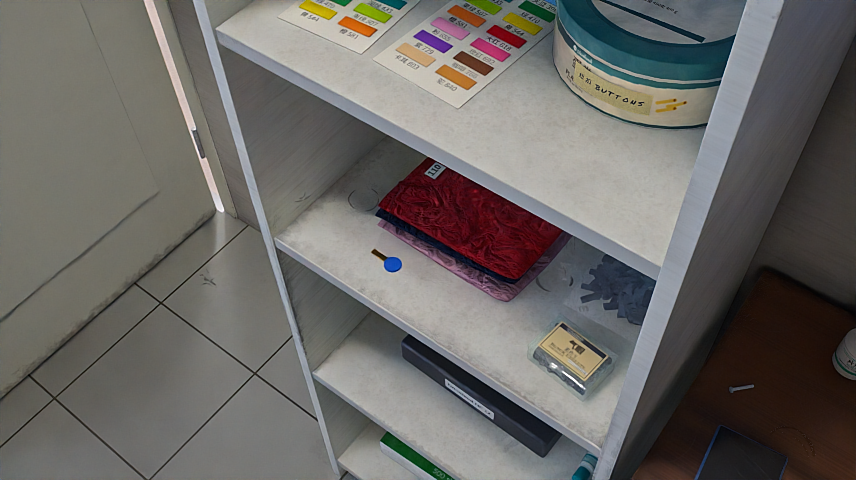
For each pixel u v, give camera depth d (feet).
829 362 3.021
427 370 4.191
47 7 4.596
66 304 5.842
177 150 6.012
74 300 5.888
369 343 4.382
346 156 3.556
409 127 2.285
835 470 2.774
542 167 2.182
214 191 6.898
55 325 5.852
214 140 5.993
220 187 6.478
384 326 4.442
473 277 3.191
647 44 2.110
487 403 3.978
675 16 2.173
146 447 5.538
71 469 5.456
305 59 2.469
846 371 2.950
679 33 2.131
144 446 5.542
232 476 5.400
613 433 2.652
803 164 2.920
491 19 2.552
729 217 2.082
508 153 2.215
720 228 2.040
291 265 3.620
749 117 1.590
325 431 4.848
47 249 5.444
